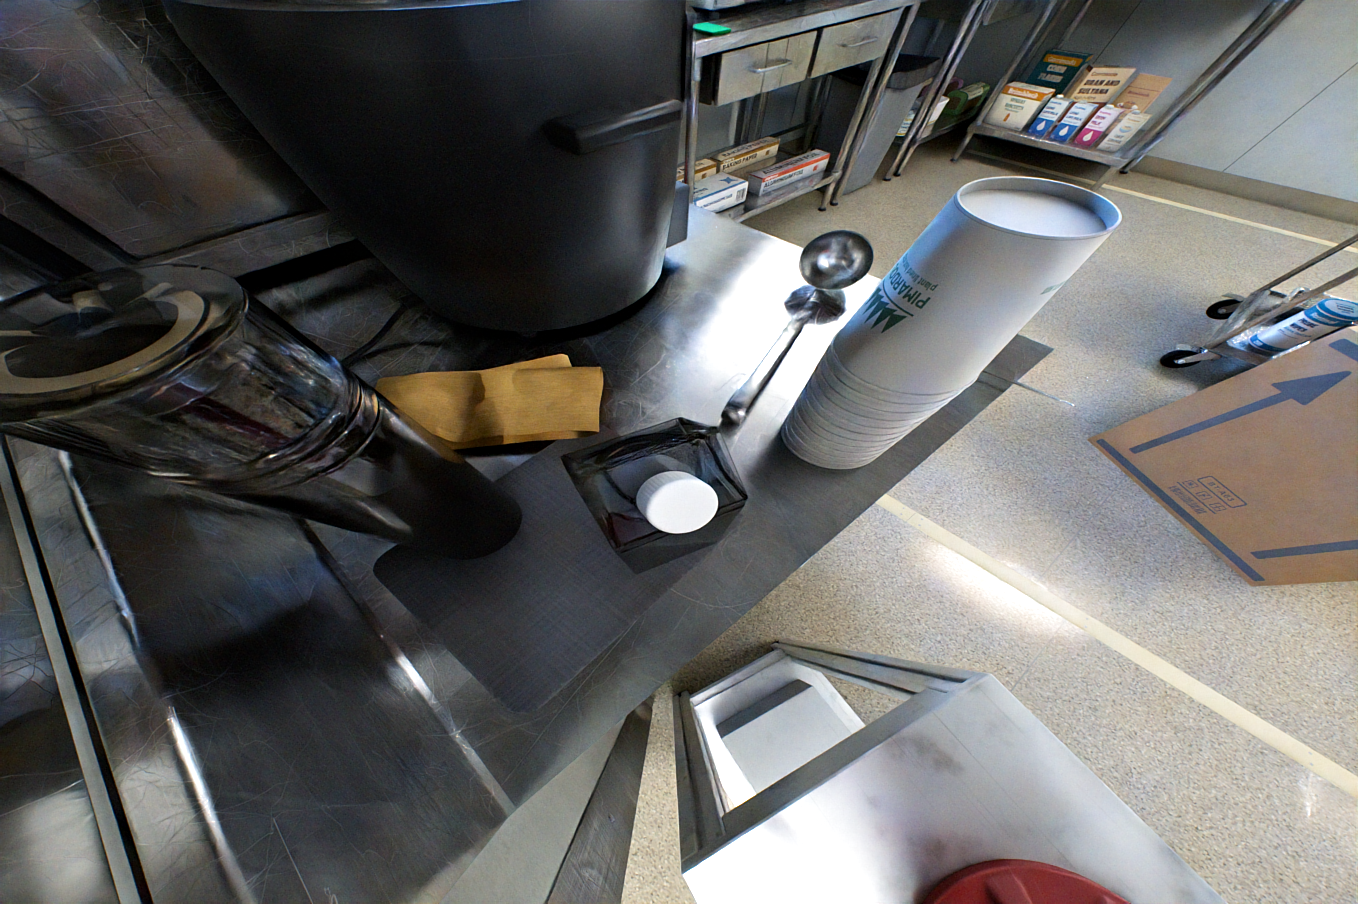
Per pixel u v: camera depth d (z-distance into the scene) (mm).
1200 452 1136
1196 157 2287
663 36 267
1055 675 1010
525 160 273
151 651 161
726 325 472
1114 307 1780
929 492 1293
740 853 308
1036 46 2328
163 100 380
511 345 458
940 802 323
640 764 545
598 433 384
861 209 2269
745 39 1209
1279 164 2132
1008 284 176
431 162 265
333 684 218
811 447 346
